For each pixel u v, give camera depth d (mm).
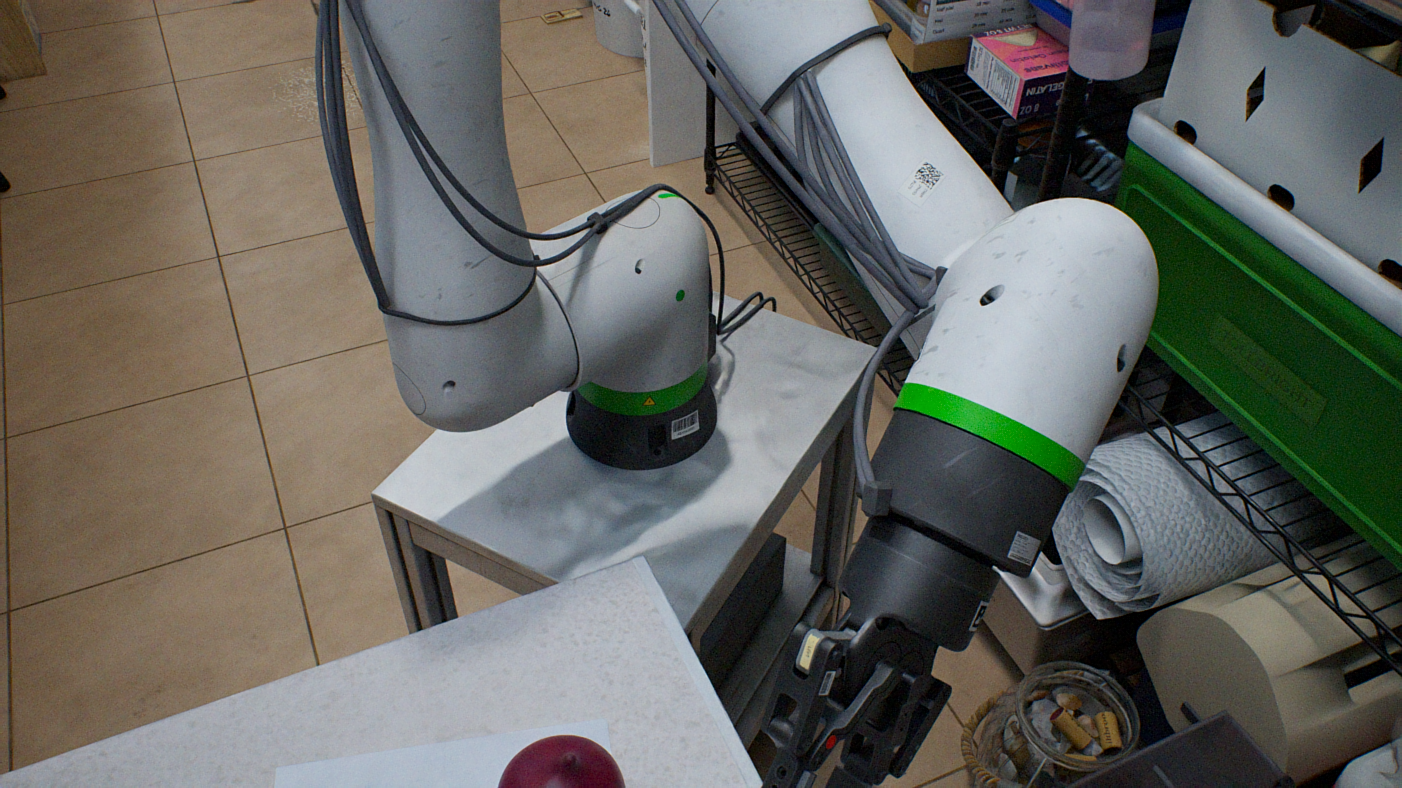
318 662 1611
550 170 2521
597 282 995
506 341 926
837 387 1249
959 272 643
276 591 1699
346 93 2758
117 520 1797
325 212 2401
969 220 725
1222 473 1245
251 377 2035
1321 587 1256
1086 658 1620
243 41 2944
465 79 769
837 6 739
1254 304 1211
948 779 1487
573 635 827
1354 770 1164
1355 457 1151
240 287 2219
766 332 1315
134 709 1559
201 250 2304
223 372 2044
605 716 780
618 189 2469
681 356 1091
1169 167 1257
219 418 1960
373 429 1942
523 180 2492
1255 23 1129
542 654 815
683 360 1097
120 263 2271
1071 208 602
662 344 1068
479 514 1117
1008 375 587
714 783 745
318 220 2381
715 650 1340
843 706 605
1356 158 1071
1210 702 1284
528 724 776
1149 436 1375
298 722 777
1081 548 1403
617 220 1033
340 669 807
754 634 1466
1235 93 1174
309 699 789
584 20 3043
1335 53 1060
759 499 1131
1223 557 1318
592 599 850
